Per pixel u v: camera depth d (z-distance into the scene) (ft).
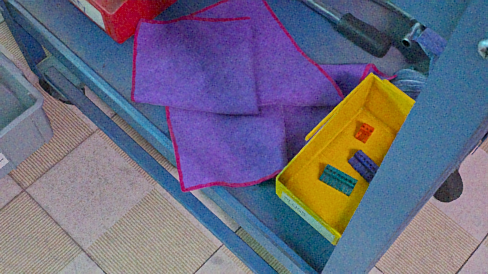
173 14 2.694
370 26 2.587
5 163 3.267
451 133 0.973
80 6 2.589
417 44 2.668
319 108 2.504
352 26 2.591
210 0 2.734
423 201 1.199
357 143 2.439
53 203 3.331
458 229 3.344
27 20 2.605
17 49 3.753
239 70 2.492
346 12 2.730
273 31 2.663
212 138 2.428
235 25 2.653
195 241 3.265
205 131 2.441
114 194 3.365
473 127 0.924
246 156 2.395
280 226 2.287
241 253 2.782
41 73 3.235
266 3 2.728
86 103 3.091
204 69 2.508
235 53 2.578
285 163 2.331
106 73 2.551
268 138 2.392
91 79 2.493
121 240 3.254
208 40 2.610
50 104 3.595
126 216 3.313
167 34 2.632
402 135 1.080
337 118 2.313
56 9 2.684
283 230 2.281
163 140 2.375
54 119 3.553
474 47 0.809
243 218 2.268
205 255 3.234
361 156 2.370
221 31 2.638
